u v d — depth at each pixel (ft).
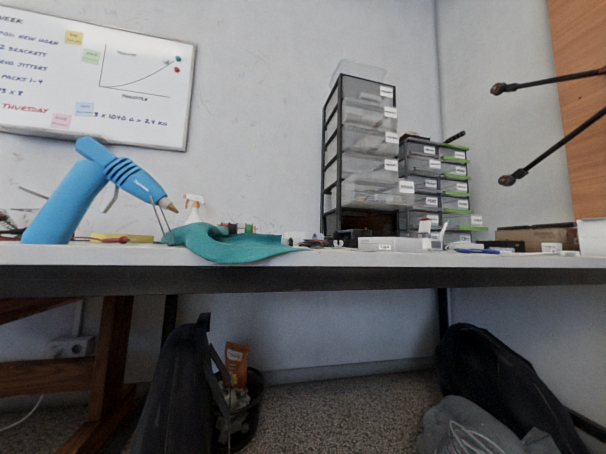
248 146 3.859
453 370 2.807
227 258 0.889
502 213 3.507
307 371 3.608
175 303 2.991
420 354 4.092
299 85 4.214
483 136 3.885
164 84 3.632
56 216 0.850
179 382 1.229
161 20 3.793
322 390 3.382
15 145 3.134
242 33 4.088
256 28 4.162
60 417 2.722
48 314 2.988
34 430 2.530
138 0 3.749
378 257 1.141
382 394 3.335
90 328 3.069
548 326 2.877
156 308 3.269
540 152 3.060
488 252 1.637
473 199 4.008
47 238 0.834
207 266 0.944
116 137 3.384
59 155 3.234
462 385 2.656
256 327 3.536
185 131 3.603
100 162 0.923
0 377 2.229
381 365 3.890
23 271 0.788
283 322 3.634
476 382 2.520
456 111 4.475
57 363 2.344
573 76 2.348
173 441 1.137
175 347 1.298
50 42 3.344
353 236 2.201
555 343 2.801
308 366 3.637
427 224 2.693
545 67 3.056
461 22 4.470
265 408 2.979
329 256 1.074
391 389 3.458
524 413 2.099
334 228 4.022
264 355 3.512
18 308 1.176
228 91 3.899
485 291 3.706
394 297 4.116
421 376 3.831
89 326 3.070
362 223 4.155
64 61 3.354
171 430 1.146
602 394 2.400
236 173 3.758
